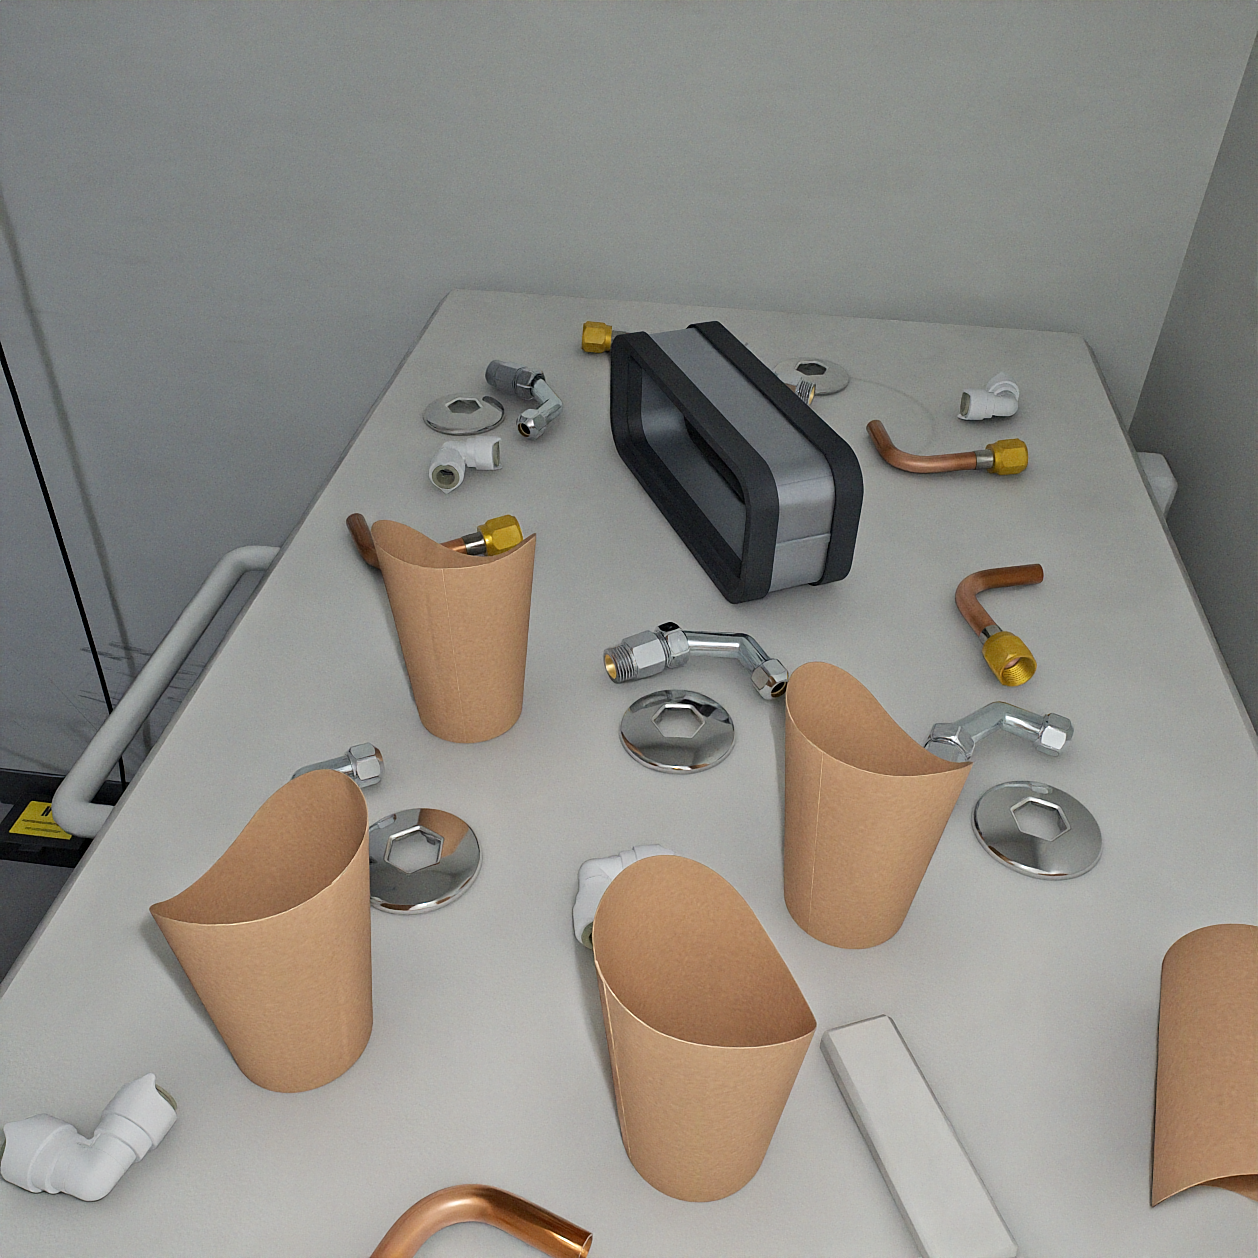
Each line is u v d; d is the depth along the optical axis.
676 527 0.772
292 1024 0.423
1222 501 0.902
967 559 0.758
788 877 0.518
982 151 1.003
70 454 1.326
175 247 1.154
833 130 1.008
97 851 0.553
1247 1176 0.440
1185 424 0.994
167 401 1.265
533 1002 0.493
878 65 0.972
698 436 0.865
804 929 0.523
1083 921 0.532
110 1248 0.412
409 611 0.556
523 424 0.867
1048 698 0.653
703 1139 0.390
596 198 1.070
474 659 0.572
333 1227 0.419
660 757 0.602
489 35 0.997
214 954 0.387
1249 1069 0.401
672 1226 0.422
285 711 0.631
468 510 0.792
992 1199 0.423
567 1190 0.431
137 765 1.644
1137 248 1.035
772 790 0.593
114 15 1.026
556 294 1.132
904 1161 0.430
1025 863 0.552
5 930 1.553
